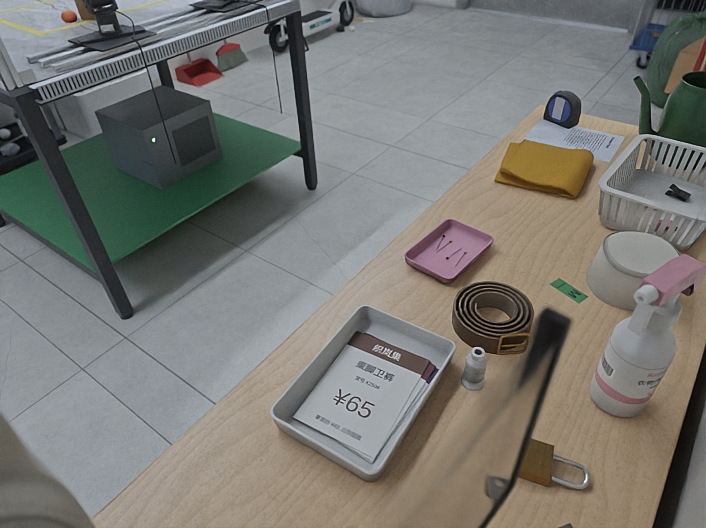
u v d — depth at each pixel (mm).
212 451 555
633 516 488
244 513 503
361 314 680
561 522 486
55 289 2119
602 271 699
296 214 2470
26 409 1672
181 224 2442
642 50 3608
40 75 1435
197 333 1901
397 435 557
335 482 524
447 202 906
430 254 791
